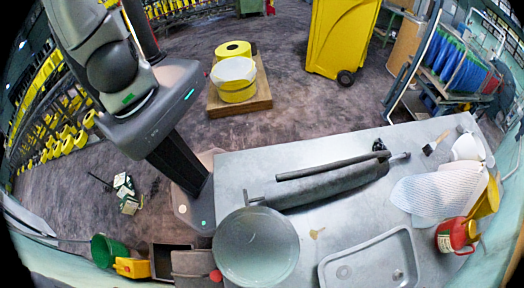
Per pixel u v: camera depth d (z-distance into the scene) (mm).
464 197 153
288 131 1404
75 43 94
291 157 354
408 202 265
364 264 224
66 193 1004
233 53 1425
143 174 1207
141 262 710
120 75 208
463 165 178
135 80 264
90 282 273
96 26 111
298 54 2114
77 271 290
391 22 1927
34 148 1112
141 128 264
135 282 588
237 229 183
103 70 174
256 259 164
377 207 283
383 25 2492
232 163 350
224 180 330
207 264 600
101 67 169
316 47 1558
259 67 1722
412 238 212
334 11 1159
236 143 1355
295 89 1694
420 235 233
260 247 172
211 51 2290
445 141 357
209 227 775
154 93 301
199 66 368
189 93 351
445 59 740
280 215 192
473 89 761
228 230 183
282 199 257
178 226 990
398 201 281
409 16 1269
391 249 230
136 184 1154
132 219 983
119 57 189
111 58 177
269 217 191
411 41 1375
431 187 220
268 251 169
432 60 846
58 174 1135
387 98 1513
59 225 737
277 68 1919
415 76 1054
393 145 360
